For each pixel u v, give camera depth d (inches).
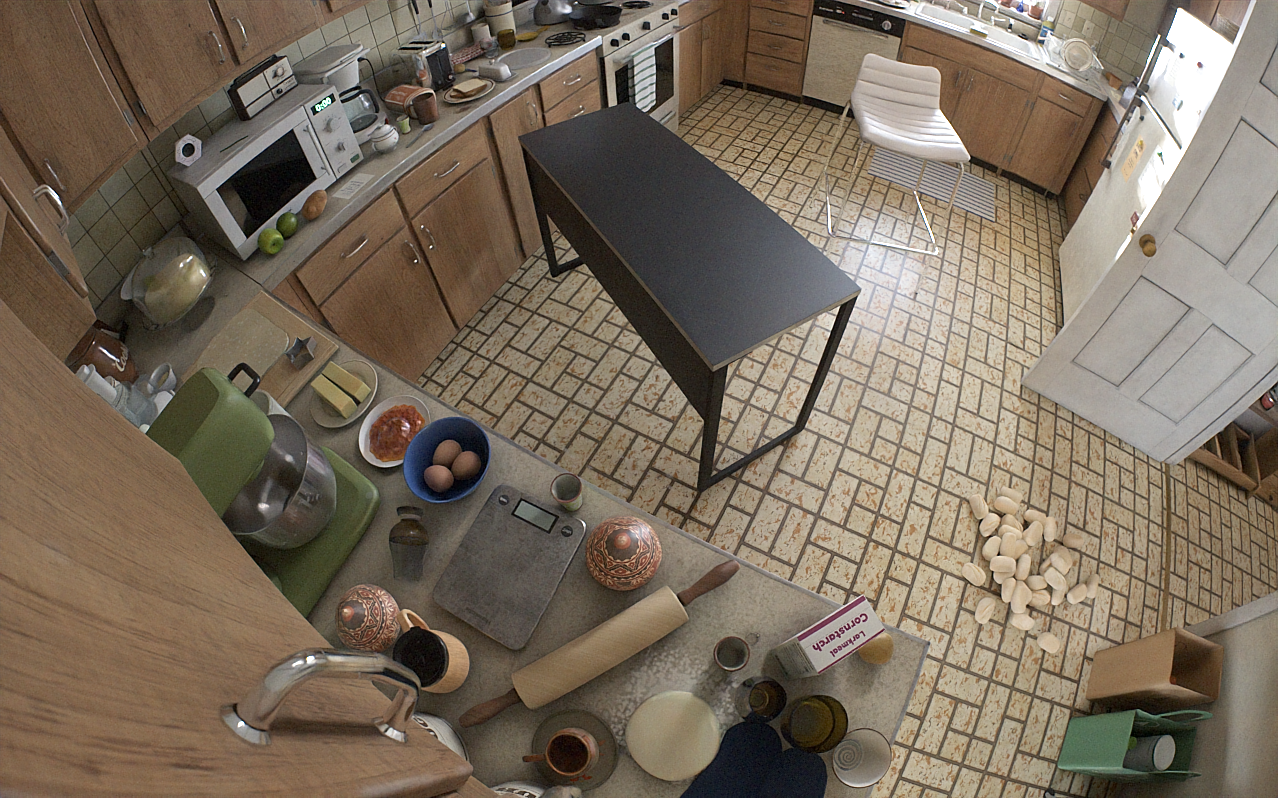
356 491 30.47
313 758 4.48
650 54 88.89
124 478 6.74
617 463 72.57
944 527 65.21
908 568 62.40
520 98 69.85
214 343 39.14
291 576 26.99
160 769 2.20
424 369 76.96
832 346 56.94
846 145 119.98
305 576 27.06
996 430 73.40
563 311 88.72
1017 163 107.61
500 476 32.65
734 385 79.41
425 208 63.94
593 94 85.32
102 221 37.15
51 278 14.46
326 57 51.37
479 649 26.47
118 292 42.43
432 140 58.39
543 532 29.58
